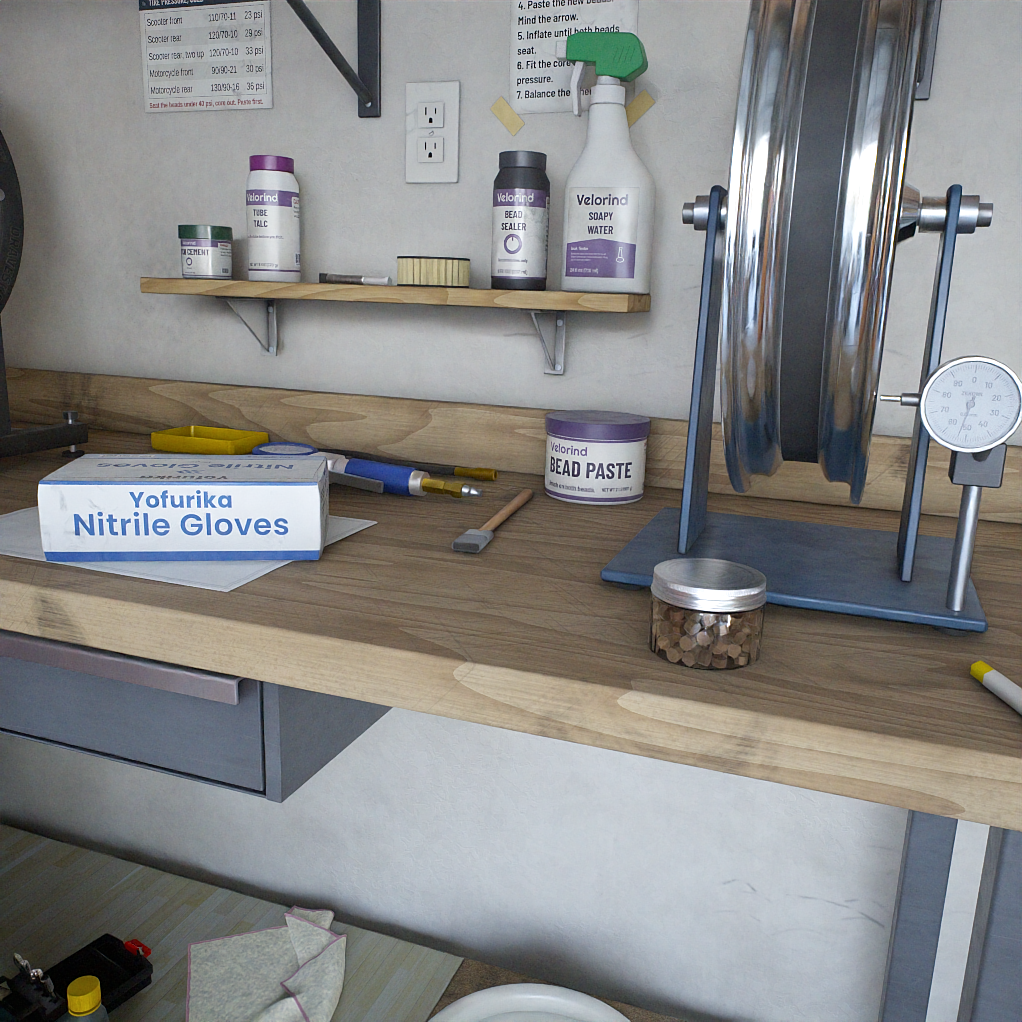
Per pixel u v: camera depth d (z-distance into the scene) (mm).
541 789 1272
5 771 1637
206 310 1296
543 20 1059
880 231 525
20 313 1410
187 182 1263
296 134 1194
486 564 773
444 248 1158
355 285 1062
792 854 1167
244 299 1165
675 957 1255
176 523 737
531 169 1002
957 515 996
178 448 1216
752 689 545
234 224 1252
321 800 1407
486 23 1083
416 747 1328
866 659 597
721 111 1016
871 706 528
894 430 1023
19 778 1628
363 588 702
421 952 1301
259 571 731
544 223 1020
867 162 521
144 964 1229
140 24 1235
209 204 1259
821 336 579
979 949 558
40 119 1324
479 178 1124
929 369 686
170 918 1353
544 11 1056
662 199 1056
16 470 1076
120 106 1274
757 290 563
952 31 928
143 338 1342
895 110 511
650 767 1209
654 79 1033
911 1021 1053
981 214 676
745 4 986
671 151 1042
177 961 1268
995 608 705
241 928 1337
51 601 678
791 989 1206
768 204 543
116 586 688
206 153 1244
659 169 1051
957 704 534
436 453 1192
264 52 1183
